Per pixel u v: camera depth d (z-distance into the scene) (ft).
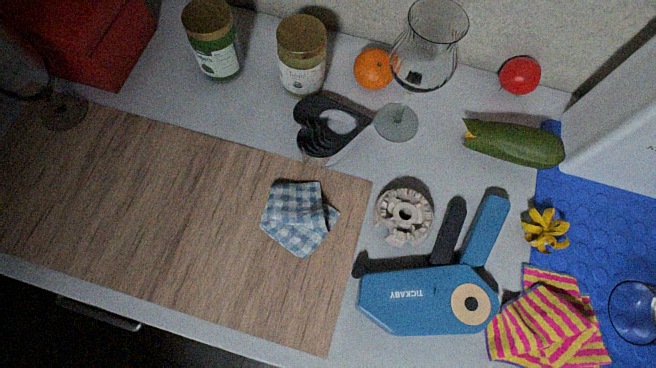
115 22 1.813
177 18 2.188
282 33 1.696
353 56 2.133
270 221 1.686
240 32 2.166
